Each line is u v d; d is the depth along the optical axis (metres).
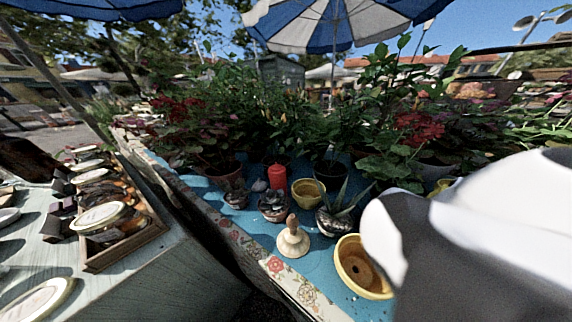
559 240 0.089
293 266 0.300
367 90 0.407
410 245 0.079
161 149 0.434
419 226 0.087
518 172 0.113
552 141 0.309
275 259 0.315
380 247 0.106
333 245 0.338
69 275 0.225
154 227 0.269
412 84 0.429
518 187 0.111
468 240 0.089
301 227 0.383
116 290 0.214
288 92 0.381
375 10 1.496
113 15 1.369
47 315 0.184
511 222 0.105
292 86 7.273
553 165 0.097
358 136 0.429
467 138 0.401
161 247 0.261
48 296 0.195
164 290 0.291
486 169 0.140
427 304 0.053
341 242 0.271
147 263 0.238
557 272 0.075
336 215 0.299
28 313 0.180
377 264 0.104
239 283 0.560
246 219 0.412
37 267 0.236
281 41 1.913
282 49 2.008
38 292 0.199
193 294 0.367
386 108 0.476
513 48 1.128
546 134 0.329
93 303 0.197
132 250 0.253
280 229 0.380
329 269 0.294
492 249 0.086
